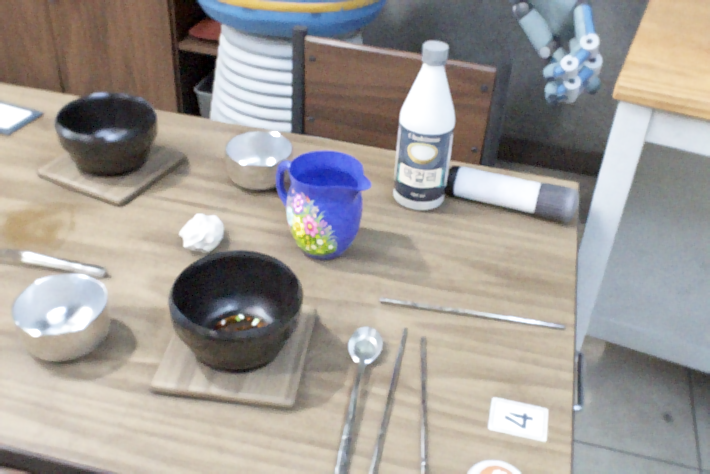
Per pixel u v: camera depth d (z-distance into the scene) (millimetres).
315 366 873
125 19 2329
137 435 781
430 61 1021
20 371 840
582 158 2641
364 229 1092
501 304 979
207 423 799
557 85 1165
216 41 2374
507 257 1059
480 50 2525
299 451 778
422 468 764
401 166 1108
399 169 1115
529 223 1129
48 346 820
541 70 2513
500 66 1240
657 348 1693
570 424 828
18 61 2512
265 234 1068
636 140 1152
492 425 820
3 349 865
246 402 818
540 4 1224
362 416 819
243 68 1724
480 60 2544
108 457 758
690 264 1563
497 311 968
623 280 1644
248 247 1042
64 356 833
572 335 941
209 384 823
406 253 1053
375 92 1323
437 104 1045
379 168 1227
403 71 1288
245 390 820
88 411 802
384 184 1190
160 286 967
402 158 1100
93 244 1026
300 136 1294
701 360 1664
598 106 2534
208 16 2493
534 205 1121
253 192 1150
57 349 823
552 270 1042
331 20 1602
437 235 1091
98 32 2377
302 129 1401
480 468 758
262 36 1673
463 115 1304
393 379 858
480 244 1080
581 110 2556
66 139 1080
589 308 1344
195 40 2387
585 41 1141
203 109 2514
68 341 821
